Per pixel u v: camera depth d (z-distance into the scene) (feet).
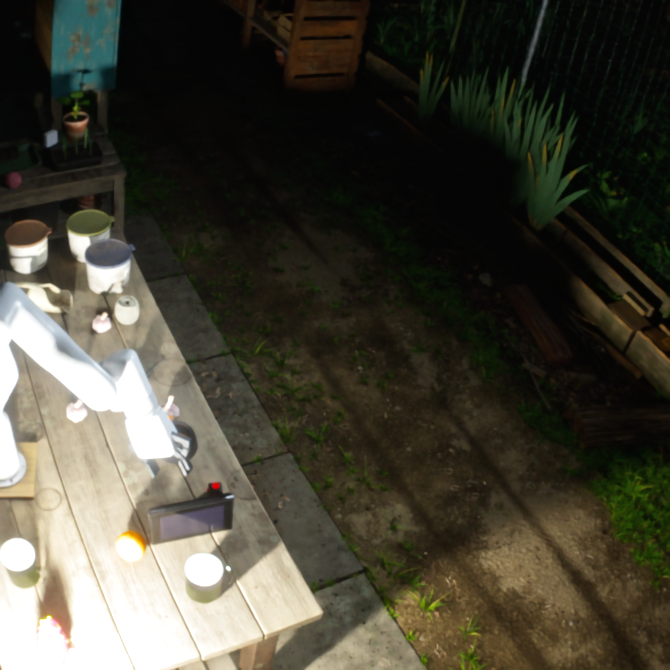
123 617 4.999
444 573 8.707
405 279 13.015
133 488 5.883
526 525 9.433
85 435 6.189
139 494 5.851
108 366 4.964
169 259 12.344
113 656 4.740
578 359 12.126
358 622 8.031
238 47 19.365
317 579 8.377
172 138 15.515
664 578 9.006
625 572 9.025
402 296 12.644
